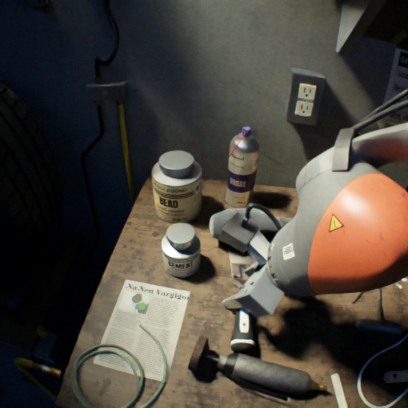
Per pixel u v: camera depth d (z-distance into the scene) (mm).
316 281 312
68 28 598
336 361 446
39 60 657
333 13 507
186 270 566
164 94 692
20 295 697
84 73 675
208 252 632
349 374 426
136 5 555
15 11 565
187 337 489
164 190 633
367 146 287
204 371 443
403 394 372
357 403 384
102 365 440
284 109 673
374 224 241
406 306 517
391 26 491
